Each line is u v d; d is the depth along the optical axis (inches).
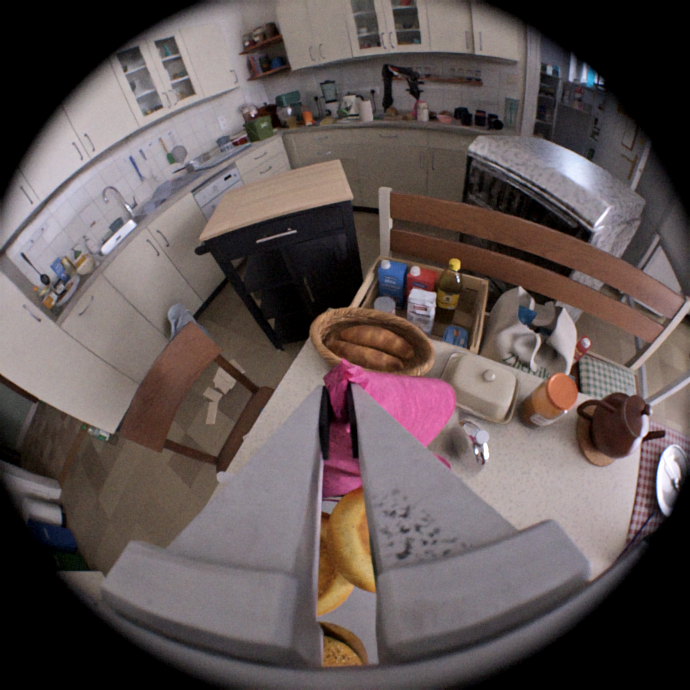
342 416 3.52
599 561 8.04
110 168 42.33
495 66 36.71
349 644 3.93
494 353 27.30
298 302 49.55
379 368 19.78
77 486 45.81
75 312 36.32
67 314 34.13
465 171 39.95
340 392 3.65
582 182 21.20
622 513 9.34
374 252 75.31
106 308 43.56
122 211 52.16
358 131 60.67
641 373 31.14
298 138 70.06
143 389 20.99
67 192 34.00
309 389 21.30
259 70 58.43
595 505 10.88
